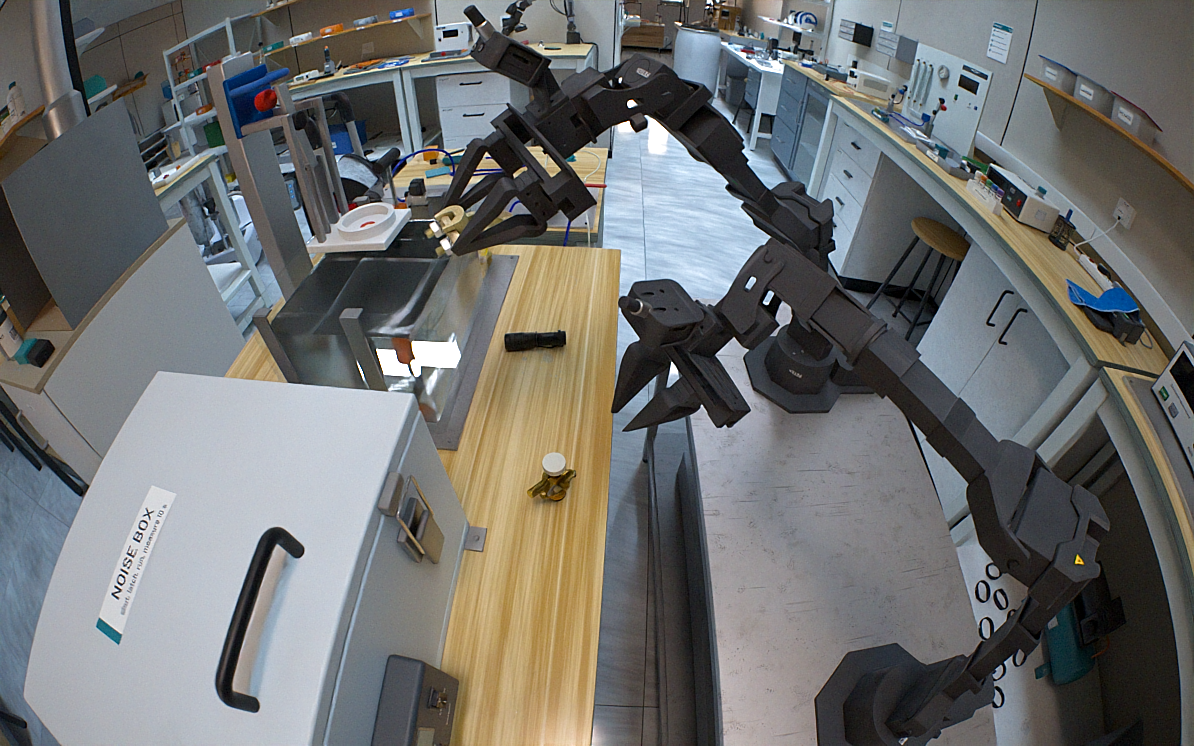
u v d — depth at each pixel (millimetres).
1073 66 785
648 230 2519
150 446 300
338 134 2654
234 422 325
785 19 3565
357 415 335
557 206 343
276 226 519
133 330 803
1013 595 937
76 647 161
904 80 2070
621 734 943
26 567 878
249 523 266
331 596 239
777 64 3449
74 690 136
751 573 614
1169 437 418
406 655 327
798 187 546
